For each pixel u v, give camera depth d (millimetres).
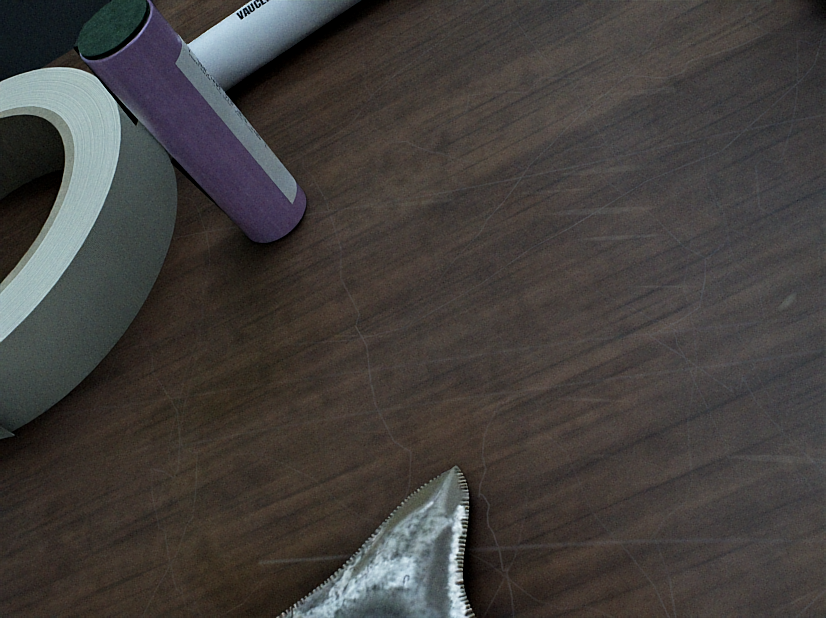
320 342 207
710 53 204
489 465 174
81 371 232
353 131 240
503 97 224
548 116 214
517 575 161
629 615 150
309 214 230
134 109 194
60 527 211
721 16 208
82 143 243
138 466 210
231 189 214
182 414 213
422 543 162
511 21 237
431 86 236
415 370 193
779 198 178
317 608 162
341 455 189
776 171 181
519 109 219
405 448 184
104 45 182
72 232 224
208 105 198
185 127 198
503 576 162
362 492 183
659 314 176
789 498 149
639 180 194
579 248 191
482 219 206
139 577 194
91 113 249
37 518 215
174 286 237
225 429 205
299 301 216
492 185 210
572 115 211
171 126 197
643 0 221
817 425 153
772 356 162
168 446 210
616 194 195
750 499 151
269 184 218
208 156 205
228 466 200
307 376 204
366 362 199
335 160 237
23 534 214
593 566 156
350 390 197
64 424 228
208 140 202
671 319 174
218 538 191
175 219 251
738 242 177
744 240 177
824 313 162
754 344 165
